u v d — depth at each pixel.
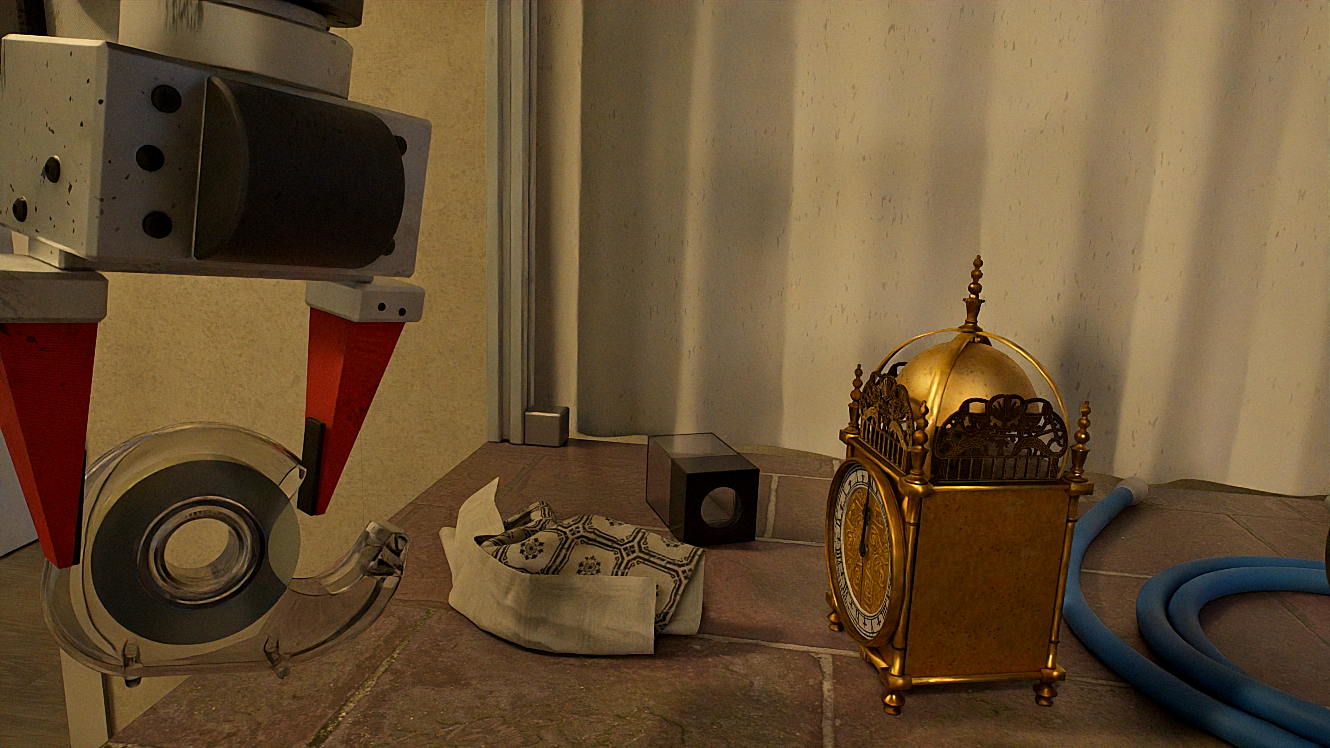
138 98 0.191
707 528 0.490
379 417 1.058
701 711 0.337
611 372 0.688
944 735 0.328
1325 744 0.307
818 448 0.678
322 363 0.278
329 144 0.213
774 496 0.579
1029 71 0.603
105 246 0.192
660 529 0.515
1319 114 0.581
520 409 0.662
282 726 0.317
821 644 0.390
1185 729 0.338
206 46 0.207
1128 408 0.639
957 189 0.627
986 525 0.329
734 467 0.493
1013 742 0.325
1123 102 0.599
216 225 0.202
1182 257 0.604
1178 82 0.591
